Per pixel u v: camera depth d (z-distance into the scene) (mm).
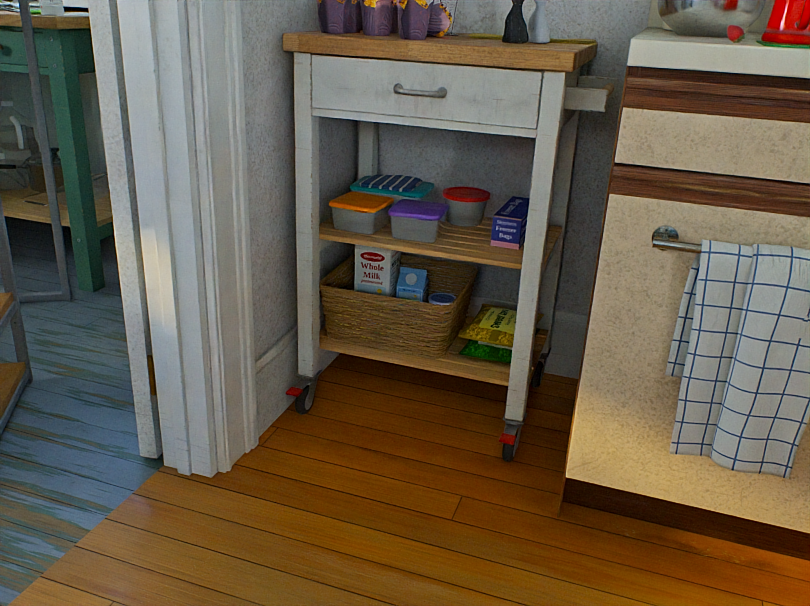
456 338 1845
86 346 2089
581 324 1971
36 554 1331
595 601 1283
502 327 1728
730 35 1101
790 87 1079
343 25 1493
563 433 1775
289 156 1651
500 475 1609
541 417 1838
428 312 1674
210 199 1345
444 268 1931
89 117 3001
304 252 1654
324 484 1554
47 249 2816
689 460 1324
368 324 1792
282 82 1564
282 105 1581
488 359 1702
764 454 1192
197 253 1368
